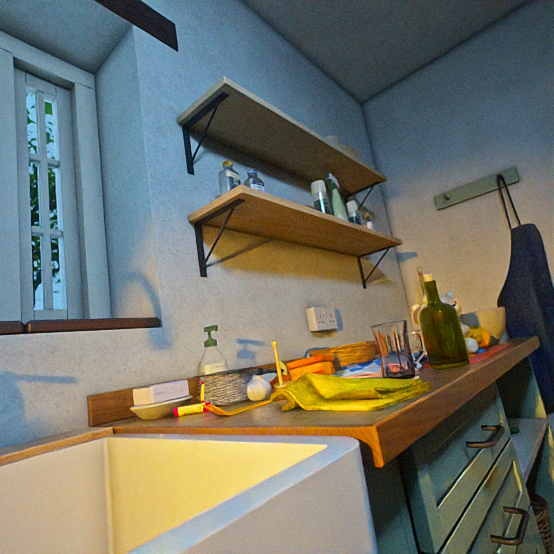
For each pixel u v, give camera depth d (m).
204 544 0.204
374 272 1.991
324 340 1.477
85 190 1.157
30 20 1.075
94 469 0.616
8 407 0.669
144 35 1.155
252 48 1.626
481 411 0.749
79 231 1.144
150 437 0.564
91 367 0.792
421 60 2.198
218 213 1.061
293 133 1.316
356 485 0.322
